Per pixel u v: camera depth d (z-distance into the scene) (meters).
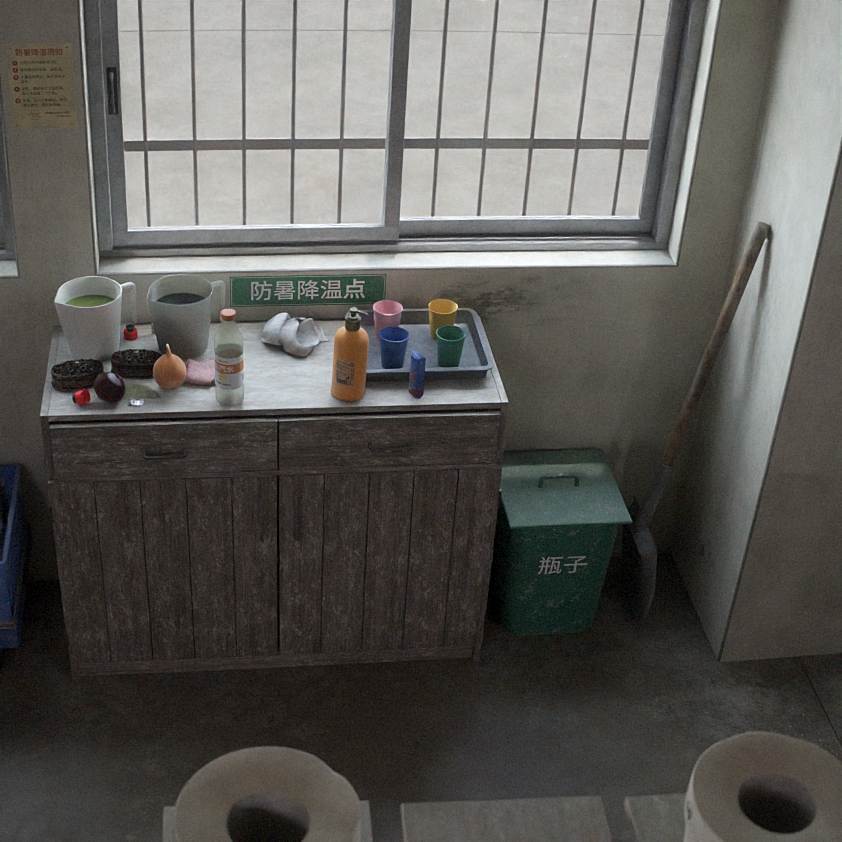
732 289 3.539
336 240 3.643
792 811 1.421
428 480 3.457
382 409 3.342
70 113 3.250
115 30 3.244
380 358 3.503
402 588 3.646
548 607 3.902
